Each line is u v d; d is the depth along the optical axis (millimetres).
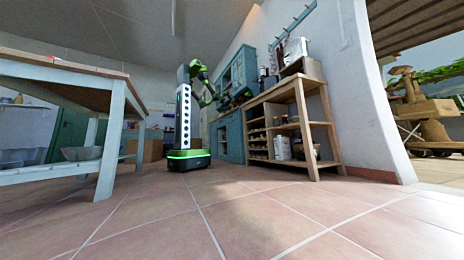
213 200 675
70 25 2873
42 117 3048
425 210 609
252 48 2248
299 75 1069
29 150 2908
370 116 1016
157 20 2688
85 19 2733
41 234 560
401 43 3636
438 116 2272
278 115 1516
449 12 2906
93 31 2966
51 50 3322
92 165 834
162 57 3704
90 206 750
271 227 450
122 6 2471
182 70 1762
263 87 1537
